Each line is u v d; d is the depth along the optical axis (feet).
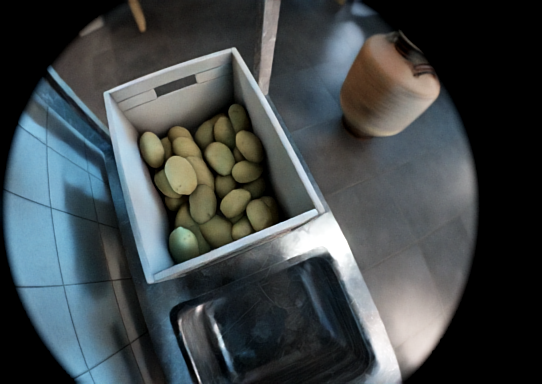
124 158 1.218
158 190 1.736
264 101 1.255
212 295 1.194
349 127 2.671
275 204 1.654
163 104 1.585
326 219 1.801
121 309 1.497
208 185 1.681
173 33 3.319
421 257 2.333
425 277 2.271
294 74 3.032
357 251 2.368
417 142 2.738
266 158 1.593
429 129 2.801
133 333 1.508
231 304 1.632
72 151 1.592
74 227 1.331
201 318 1.527
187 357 1.107
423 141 2.744
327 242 1.751
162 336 1.572
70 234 1.266
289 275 1.684
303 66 3.077
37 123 1.211
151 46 3.242
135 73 3.082
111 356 1.167
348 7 3.592
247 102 1.511
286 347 1.546
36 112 1.212
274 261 1.716
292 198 1.372
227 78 1.591
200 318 1.507
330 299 1.407
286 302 1.632
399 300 2.215
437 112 2.894
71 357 0.867
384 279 2.281
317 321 1.591
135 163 1.394
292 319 1.599
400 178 2.595
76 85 3.070
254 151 1.492
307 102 2.894
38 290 0.861
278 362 1.509
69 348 0.887
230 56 1.410
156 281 1.003
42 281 0.911
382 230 2.426
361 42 3.264
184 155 1.676
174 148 1.679
